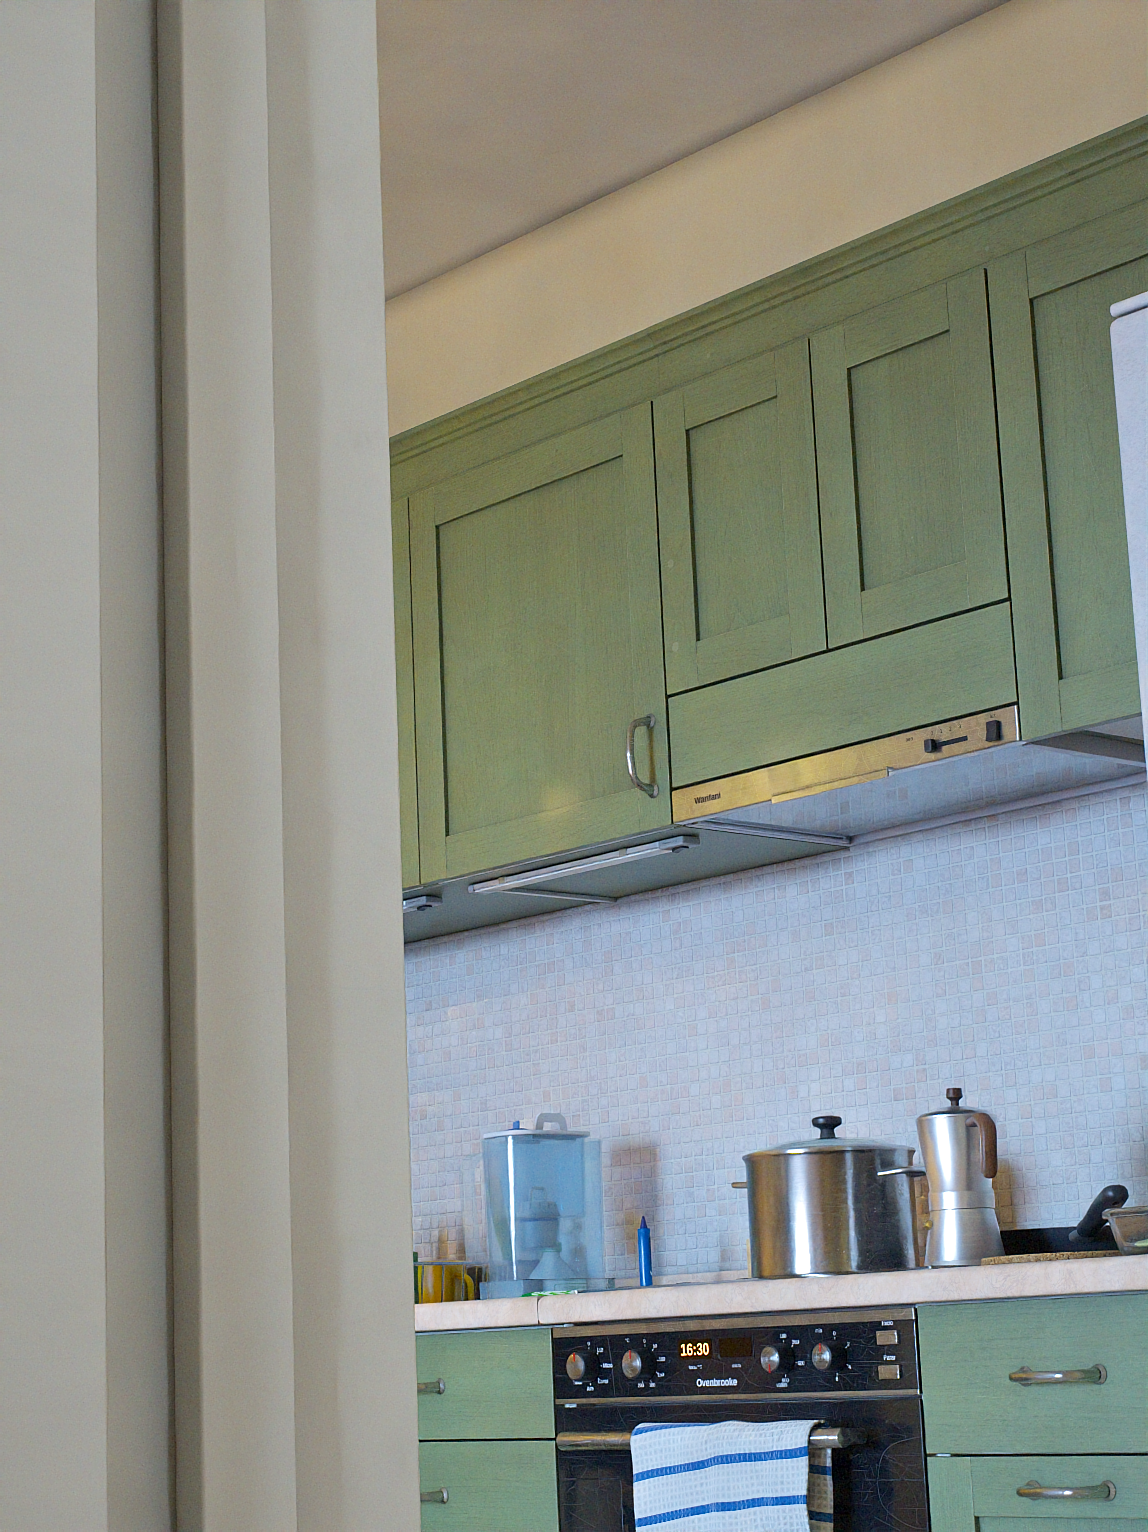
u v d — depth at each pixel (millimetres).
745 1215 4153
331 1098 746
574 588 4059
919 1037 3938
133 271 751
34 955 642
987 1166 3305
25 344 670
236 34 773
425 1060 4741
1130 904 3693
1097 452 3377
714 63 4174
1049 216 3483
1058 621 3395
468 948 4688
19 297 671
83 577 669
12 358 666
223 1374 695
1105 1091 3692
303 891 752
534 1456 3553
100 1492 630
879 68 4198
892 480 3620
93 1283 638
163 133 762
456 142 4407
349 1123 749
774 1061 4142
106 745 720
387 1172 754
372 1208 749
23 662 654
